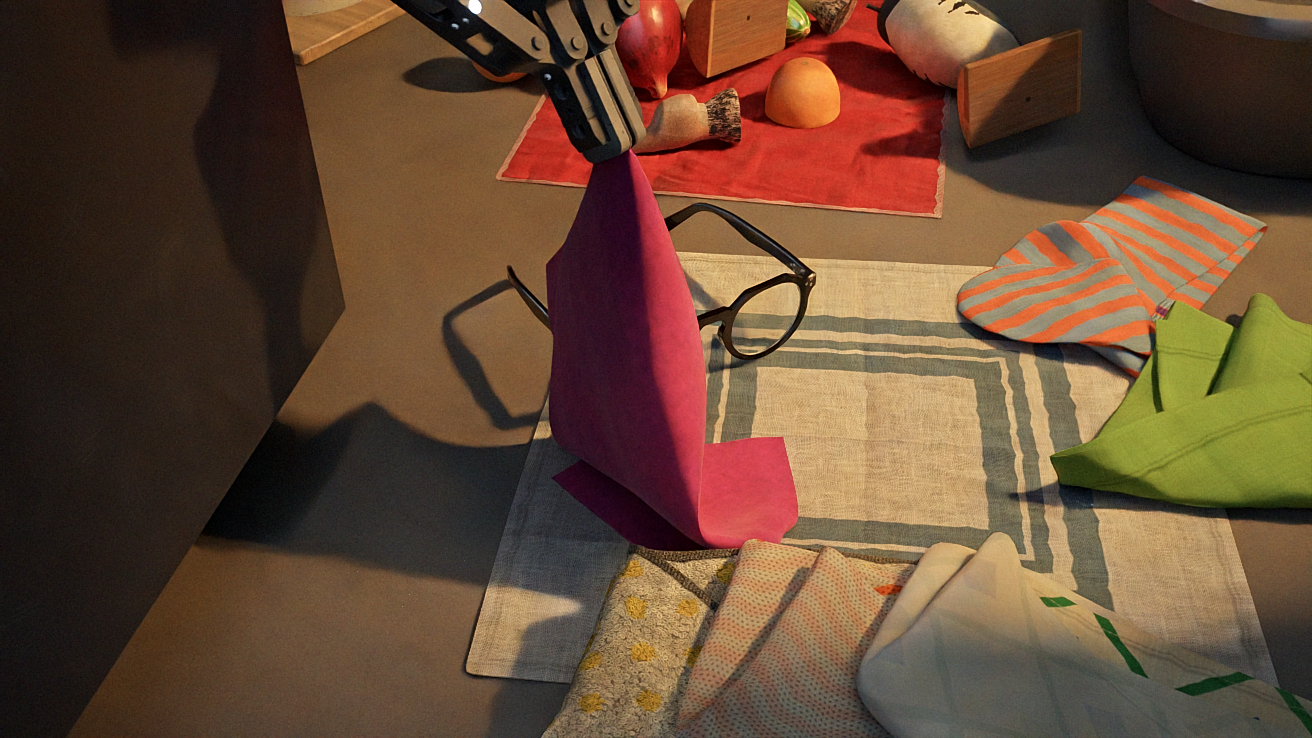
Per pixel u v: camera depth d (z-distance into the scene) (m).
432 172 0.868
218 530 0.621
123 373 0.462
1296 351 0.683
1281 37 0.746
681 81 0.958
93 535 0.456
